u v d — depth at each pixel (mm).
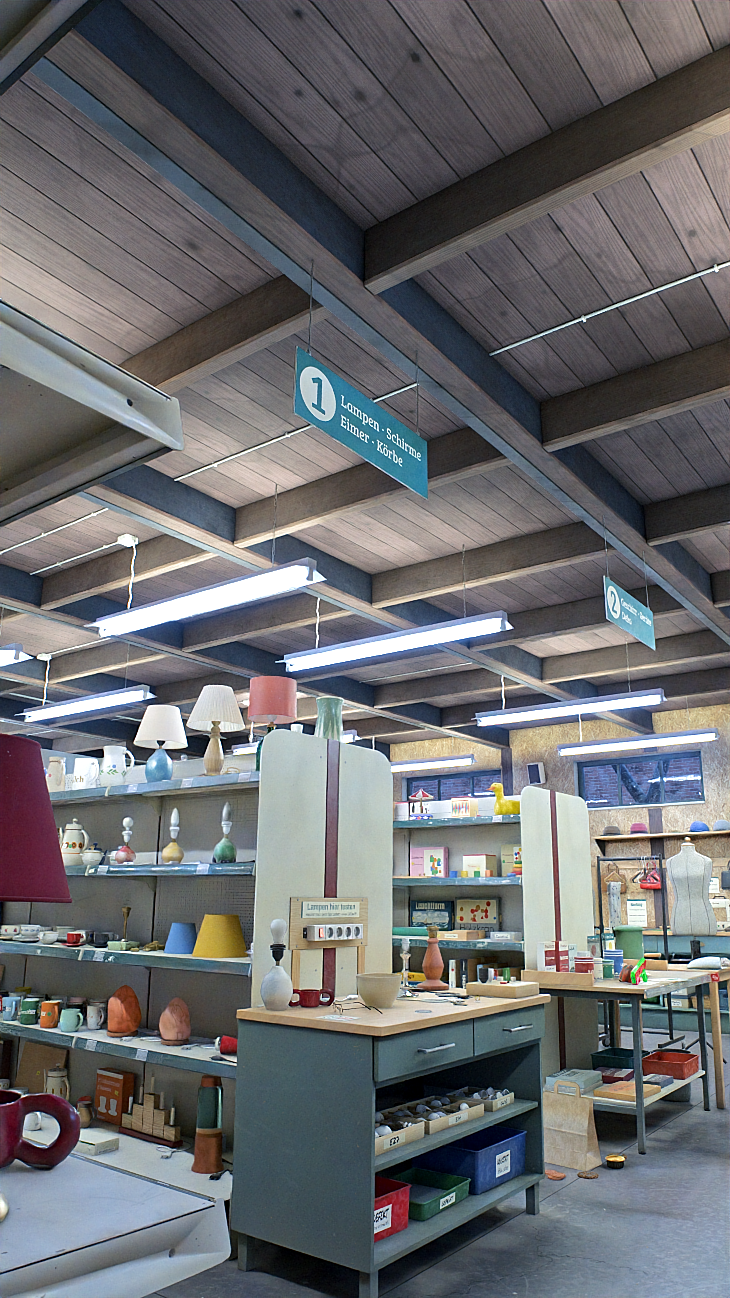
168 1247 615
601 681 7860
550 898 4969
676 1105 4901
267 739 3281
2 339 624
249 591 4100
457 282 2780
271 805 3242
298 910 3262
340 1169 2518
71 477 809
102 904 4189
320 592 5023
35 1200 643
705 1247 2838
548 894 4956
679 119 1981
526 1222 3104
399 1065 2608
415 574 5124
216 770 3676
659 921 8621
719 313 2901
